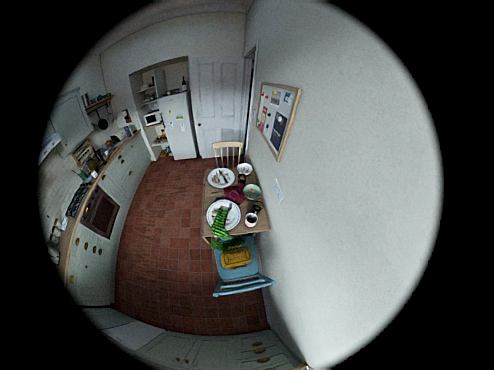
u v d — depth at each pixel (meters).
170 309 0.707
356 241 0.187
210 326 0.652
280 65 0.412
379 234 0.123
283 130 0.543
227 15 0.464
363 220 0.177
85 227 0.499
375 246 0.126
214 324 0.678
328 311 0.181
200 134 2.017
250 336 0.507
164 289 0.870
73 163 0.492
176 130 1.827
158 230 1.377
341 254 0.228
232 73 1.273
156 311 0.627
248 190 1.008
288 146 0.539
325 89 0.229
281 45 0.320
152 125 1.770
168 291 0.866
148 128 1.906
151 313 0.581
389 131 0.090
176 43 0.717
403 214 0.070
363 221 0.176
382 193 0.128
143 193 1.756
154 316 0.566
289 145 0.528
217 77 1.280
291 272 0.506
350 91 0.150
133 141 1.570
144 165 2.009
